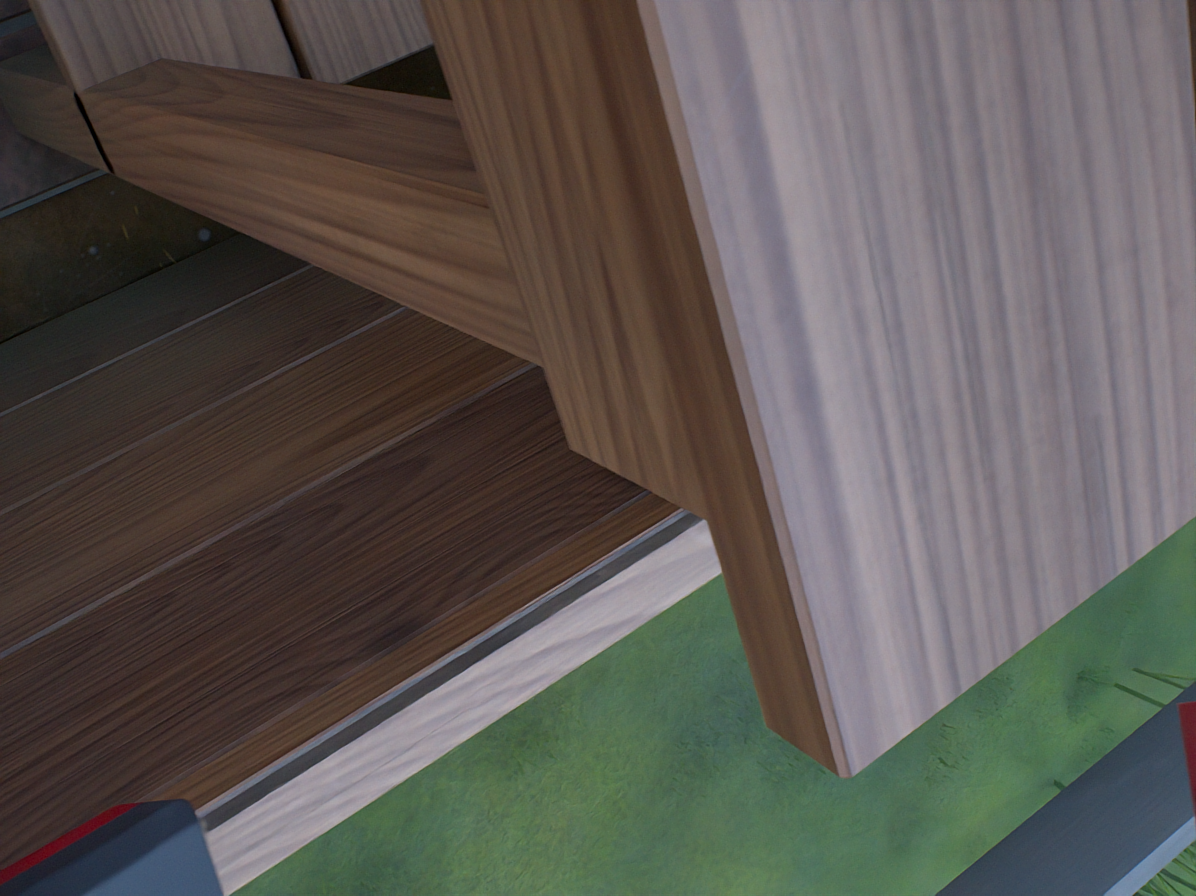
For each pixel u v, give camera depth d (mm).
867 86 184
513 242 258
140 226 925
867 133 186
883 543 210
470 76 239
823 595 207
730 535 213
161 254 938
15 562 597
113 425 705
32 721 480
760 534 204
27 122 811
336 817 435
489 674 451
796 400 193
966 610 226
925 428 208
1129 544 245
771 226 182
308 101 460
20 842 421
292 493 577
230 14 663
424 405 615
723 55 170
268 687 456
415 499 540
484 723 456
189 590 529
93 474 657
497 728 1195
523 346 329
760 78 174
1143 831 1157
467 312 349
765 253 182
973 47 192
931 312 202
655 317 198
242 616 501
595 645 472
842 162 185
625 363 243
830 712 216
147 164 586
